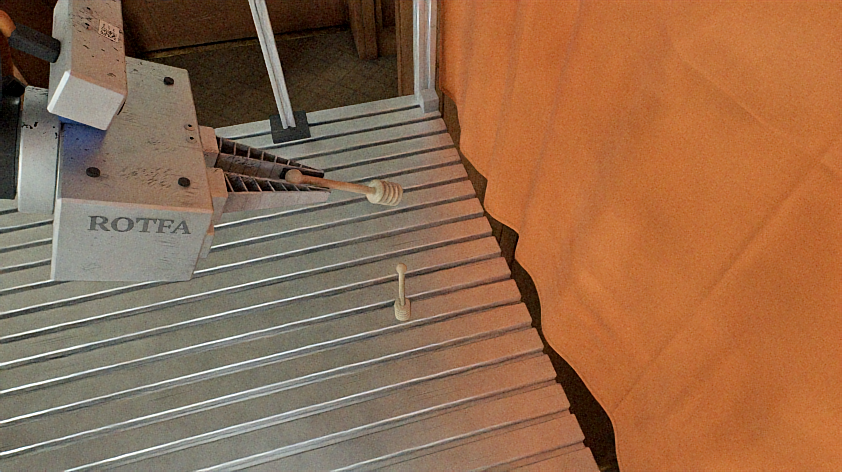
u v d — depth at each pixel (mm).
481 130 751
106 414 593
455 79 878
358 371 622
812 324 289
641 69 379
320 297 695
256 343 643
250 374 619
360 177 809
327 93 2195
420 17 790
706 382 391
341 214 765
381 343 642
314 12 2411
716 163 323
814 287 286
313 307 673
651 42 363
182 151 306
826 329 280
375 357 631
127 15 2228
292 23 2426
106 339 648
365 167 822
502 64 643
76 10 260
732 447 360
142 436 578
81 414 593
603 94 435
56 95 234
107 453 568
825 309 280
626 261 445
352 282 695
